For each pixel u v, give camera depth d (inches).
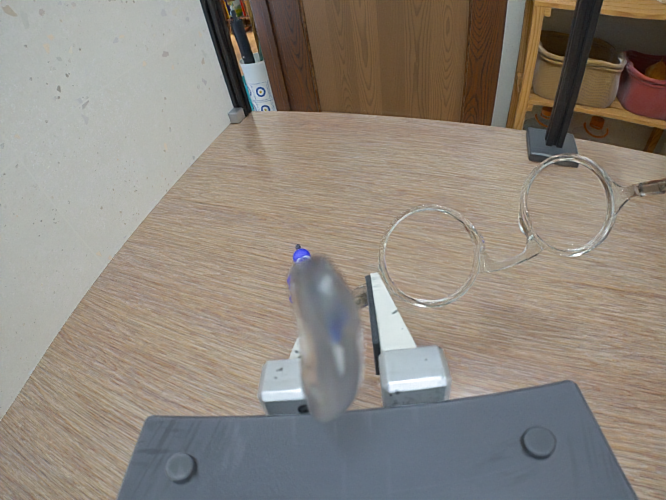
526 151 15.80
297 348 3.70
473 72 46.89
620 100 38.35
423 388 2.92
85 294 13.60
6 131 9.25
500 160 15.57
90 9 10.84
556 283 11.11
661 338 9.15
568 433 2.19
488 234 12.87
